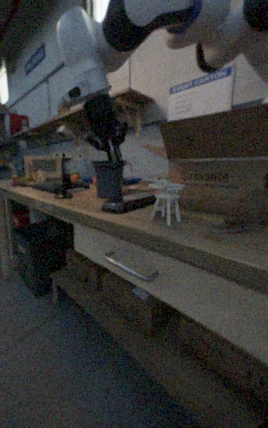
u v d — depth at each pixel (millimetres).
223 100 867
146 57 1143
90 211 478
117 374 769
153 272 351
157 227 348
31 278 1196
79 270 1081
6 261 1383
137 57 1190
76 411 666
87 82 399
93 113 429
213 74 885
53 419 648
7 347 893
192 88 960
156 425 628
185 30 434
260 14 433
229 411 518
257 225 338
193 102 963
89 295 959
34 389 730
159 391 715
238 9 465
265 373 502
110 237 431
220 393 558
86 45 384
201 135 389
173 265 318
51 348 879
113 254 430
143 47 1151
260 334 239
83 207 524
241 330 254
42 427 630
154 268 348
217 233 311
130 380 749
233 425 488
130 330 754
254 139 340
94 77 399
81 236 522
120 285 835
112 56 403
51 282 1254
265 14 430
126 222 383
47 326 996
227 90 852
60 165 1897
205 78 911
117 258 421
